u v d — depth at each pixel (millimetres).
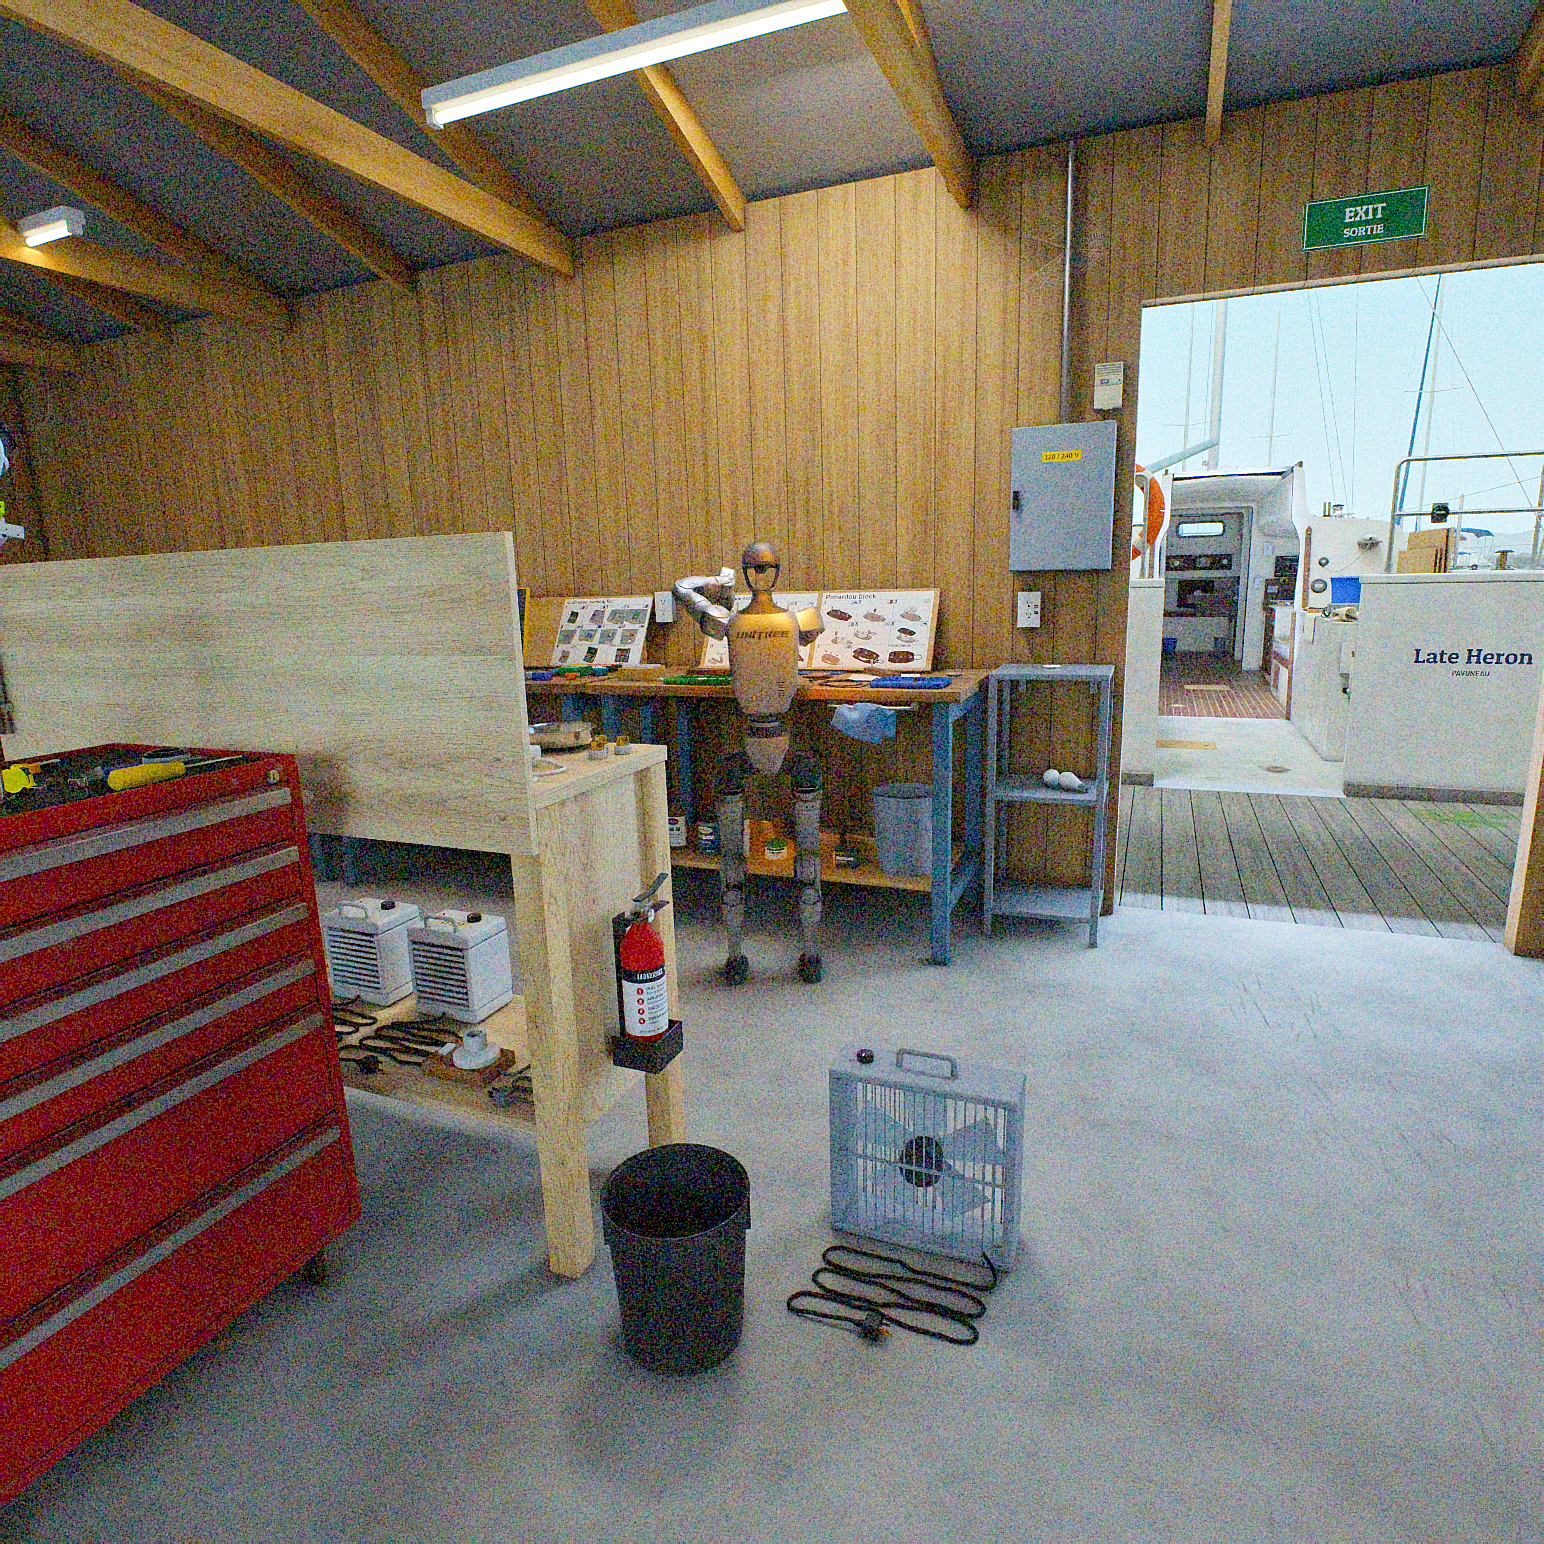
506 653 1395
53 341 4653
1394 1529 1155
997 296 3036
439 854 4310
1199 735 6759
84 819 1166
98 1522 1211
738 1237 1432
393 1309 1580
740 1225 1433
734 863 2773
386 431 4106
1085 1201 1805
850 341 3249
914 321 3153
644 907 1675
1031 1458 1277
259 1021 1420
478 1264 1684
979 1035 2474
